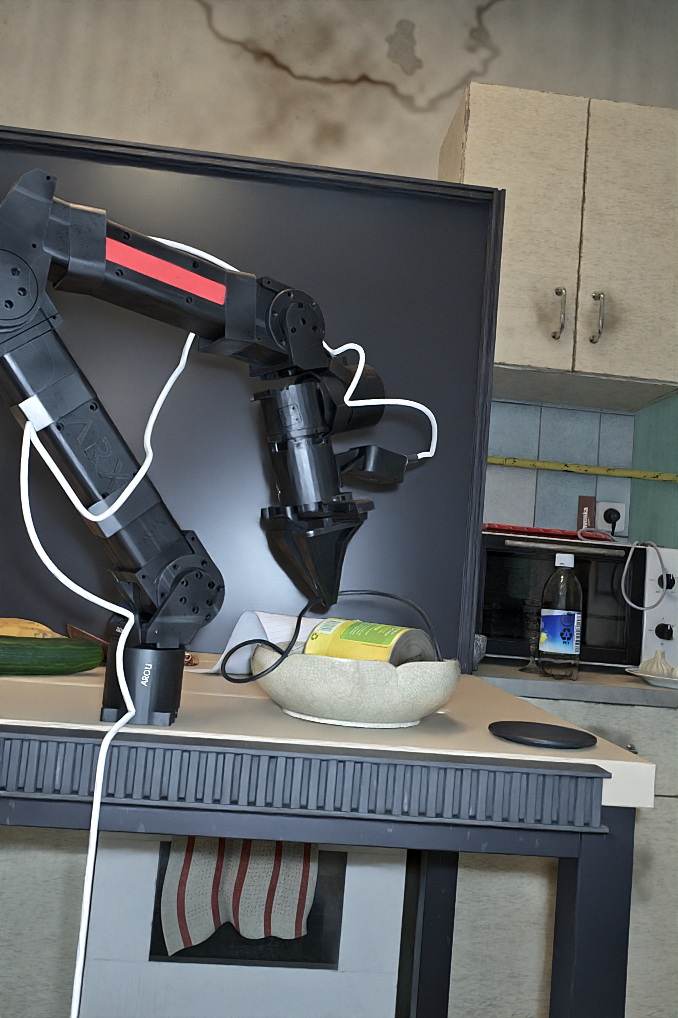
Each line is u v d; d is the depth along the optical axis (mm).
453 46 2113
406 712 697
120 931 1298
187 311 670
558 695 1396
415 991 1169
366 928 1332
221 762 598
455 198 1298
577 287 1784
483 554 1623
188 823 628
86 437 614
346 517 706
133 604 691
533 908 1392
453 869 1171
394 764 610
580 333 1767
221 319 685
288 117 2059
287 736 639
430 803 606
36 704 684
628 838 658
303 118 2062
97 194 1255
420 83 2097
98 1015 1285
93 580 1210
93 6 2037
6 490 1209
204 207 1268
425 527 1261
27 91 2006
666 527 2065
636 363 1773
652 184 1808
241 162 1263
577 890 652
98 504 620
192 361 1248
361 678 669
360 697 675
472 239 1303
